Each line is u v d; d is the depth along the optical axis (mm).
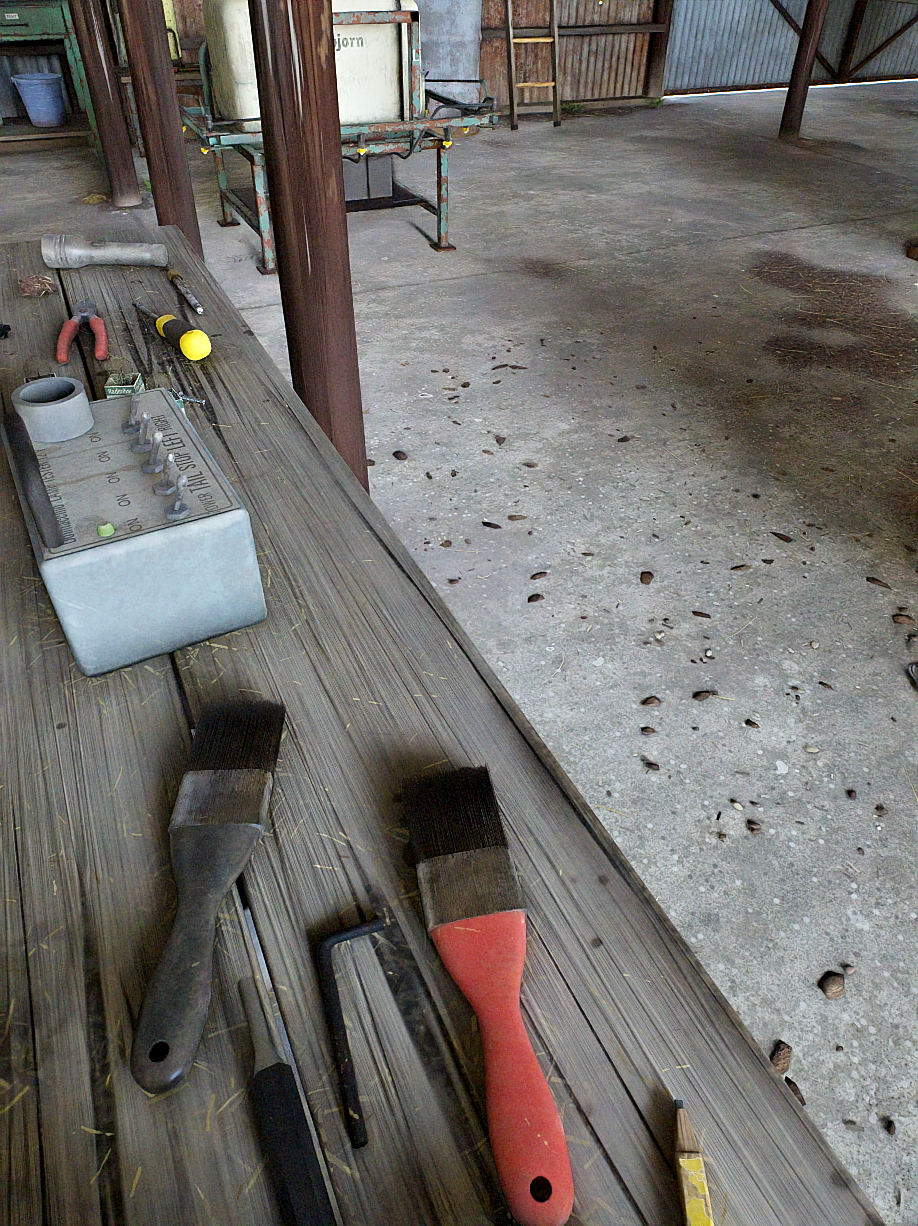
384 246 4008
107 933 414
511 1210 320
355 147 3540
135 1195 330
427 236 4143
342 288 1513
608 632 1867
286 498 724
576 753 1595
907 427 2649
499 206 4592
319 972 397
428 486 2332
